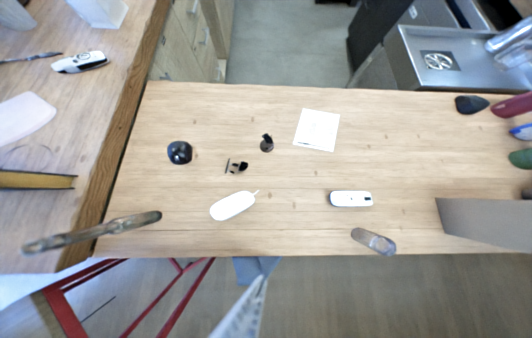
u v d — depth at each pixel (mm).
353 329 941
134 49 362
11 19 336
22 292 915
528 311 1018
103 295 930
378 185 340
